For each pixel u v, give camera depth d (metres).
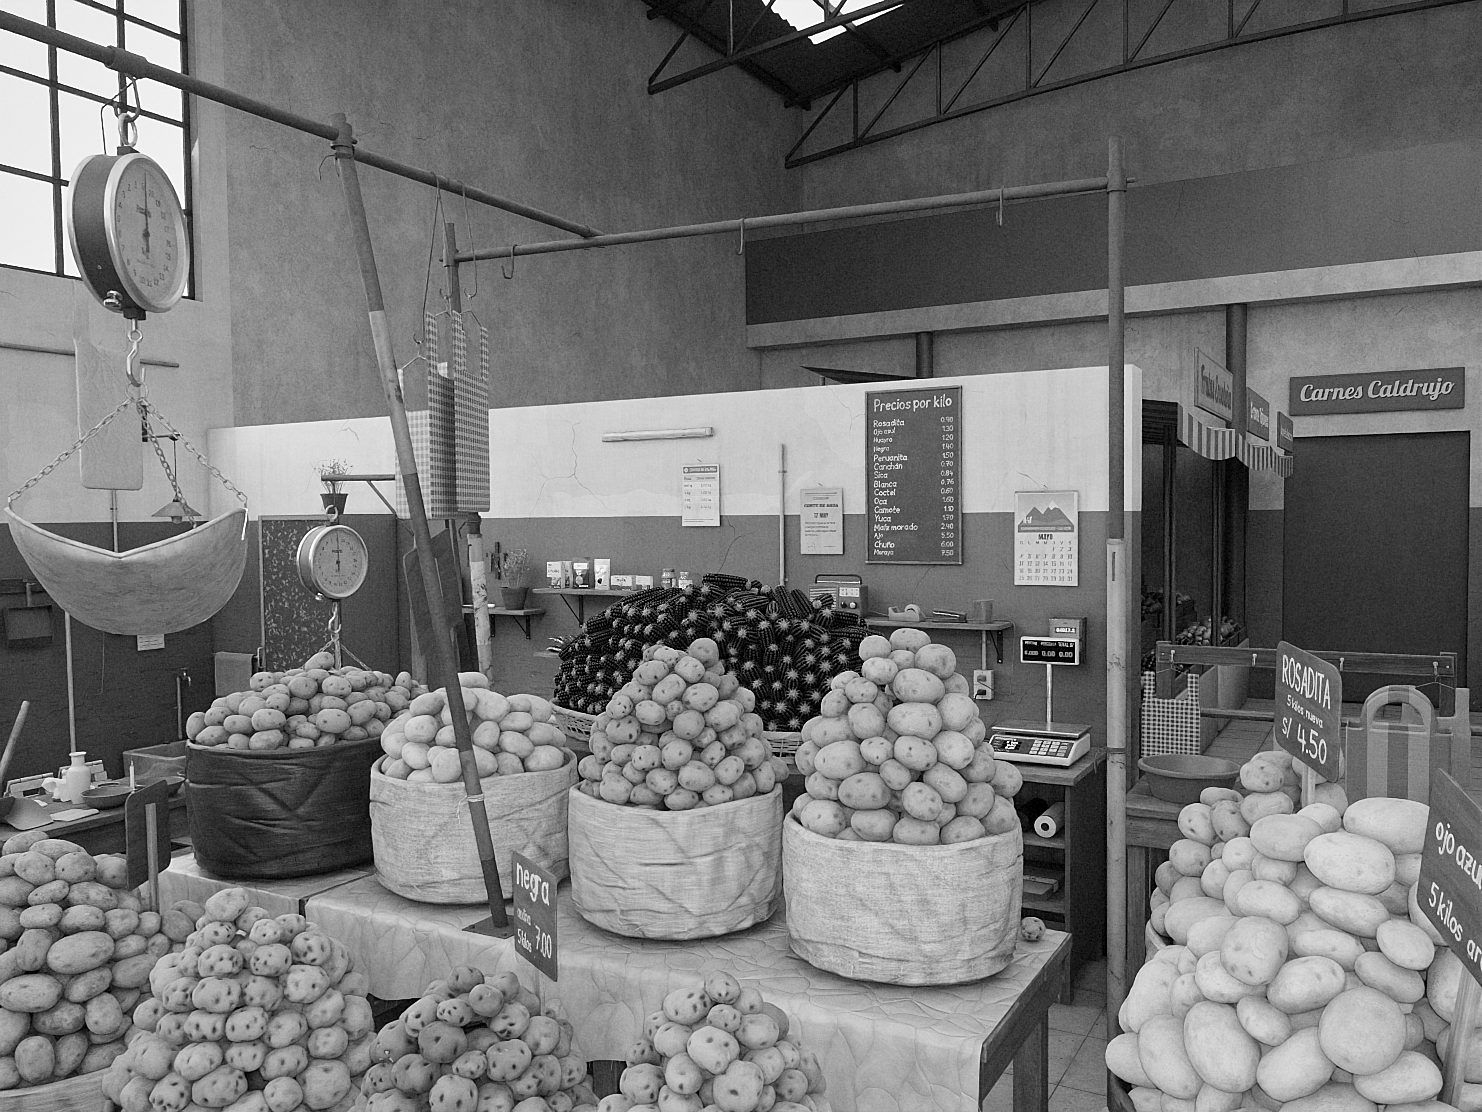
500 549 6.329
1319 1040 1.384
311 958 2.307
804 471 5.417
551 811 2.744
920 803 2.158
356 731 3.012
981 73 13.618
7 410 6.410
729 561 5.633
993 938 2.191
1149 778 4.280
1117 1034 2.558
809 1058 1.871
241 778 2.858
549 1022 2.136
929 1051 2.006
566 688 3.308
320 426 6.969
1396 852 1.519
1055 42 13.191
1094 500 4.780
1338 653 4.275
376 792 2.767
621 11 11.361
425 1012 2.058
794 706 2.973
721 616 3.024
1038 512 4.883
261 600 6.633
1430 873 1.399
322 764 2.908
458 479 2.462
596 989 2.351
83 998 2.455
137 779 4.630
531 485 6.206
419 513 2.400
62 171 6.756
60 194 6.725
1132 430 4.706
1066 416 4.821
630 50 11.499
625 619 3.291
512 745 2.732
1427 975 1.451
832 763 2.240
